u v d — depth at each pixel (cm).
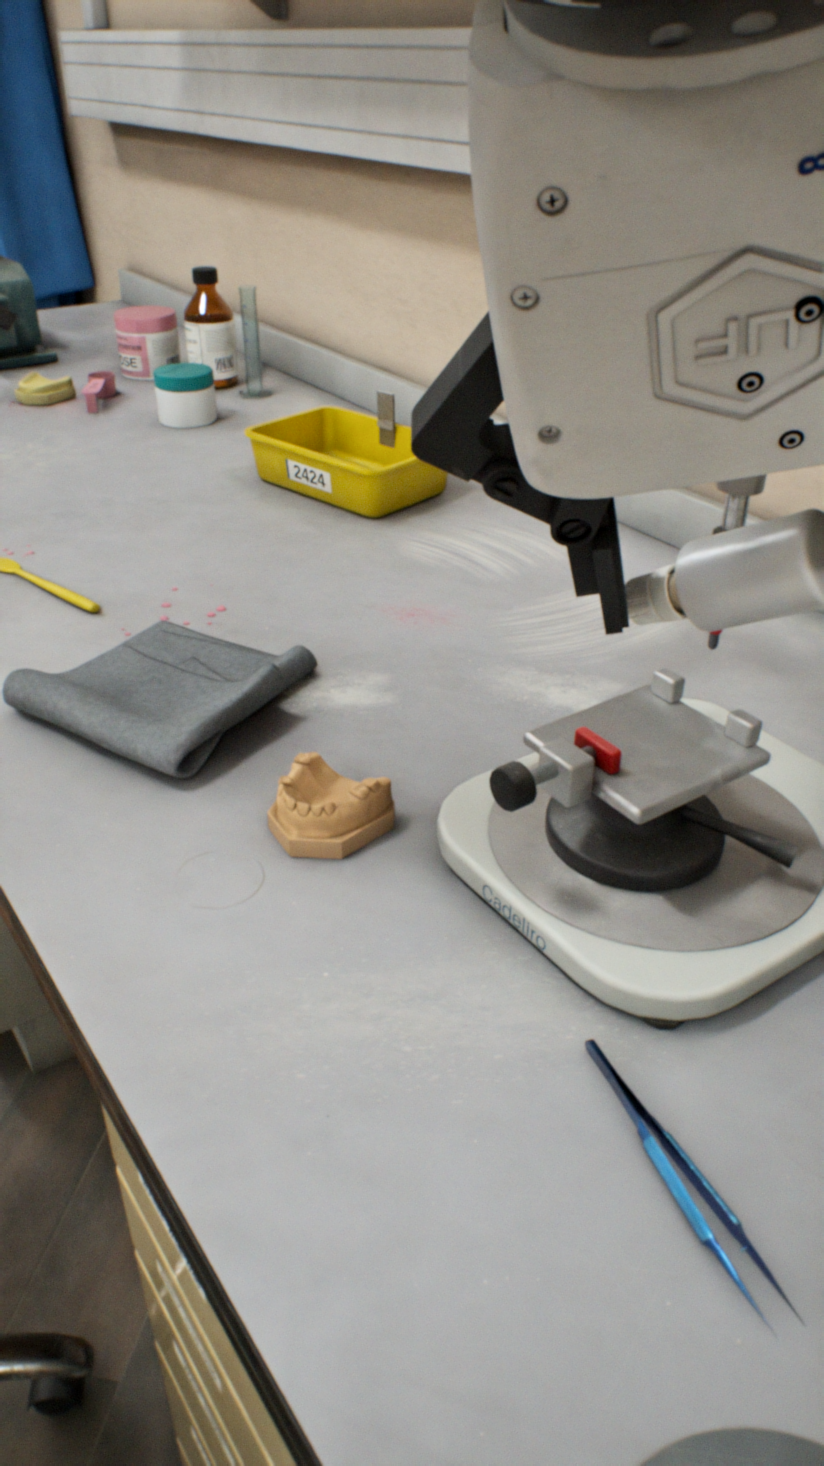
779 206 19.2
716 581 29.9
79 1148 144.6
